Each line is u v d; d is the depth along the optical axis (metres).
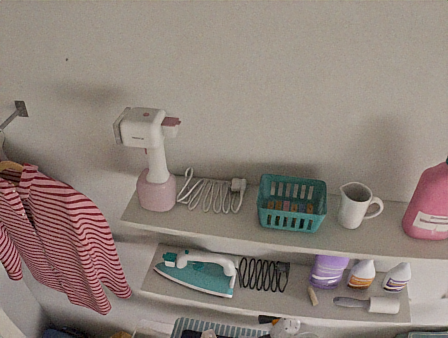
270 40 0.782
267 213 0.866
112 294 1.650
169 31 0.812
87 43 0.866
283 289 1.137
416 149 0.869
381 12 0.686
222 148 0.990
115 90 0.940
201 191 1.011
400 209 0.953
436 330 1.401
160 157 0.875
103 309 1.326
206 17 0.776
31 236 1.201
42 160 1.166
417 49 0.714
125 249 1.379
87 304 1.396
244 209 0.965
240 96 0.883
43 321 2.050
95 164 1.124
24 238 1.223
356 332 1.477
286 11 0.734
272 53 0.800
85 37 0.856
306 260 1.213
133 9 0.791
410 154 0.882
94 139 1.060
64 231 1.107
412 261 0.825
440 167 0.770
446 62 0.712
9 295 1.706
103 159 1.103
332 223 0.921
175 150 1.026
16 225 1.183
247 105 0.895
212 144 0.988
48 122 1.055
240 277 1.126
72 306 1.876
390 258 0.831
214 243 1.245
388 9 0.678
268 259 1.245
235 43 0.802
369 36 0.726
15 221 1.168
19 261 1.382
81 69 0.917
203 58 0.840
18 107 1.035
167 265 1.140
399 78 0.768
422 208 0.807
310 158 0.954
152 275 1.189
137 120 0.805
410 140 0.858
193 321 1.464
